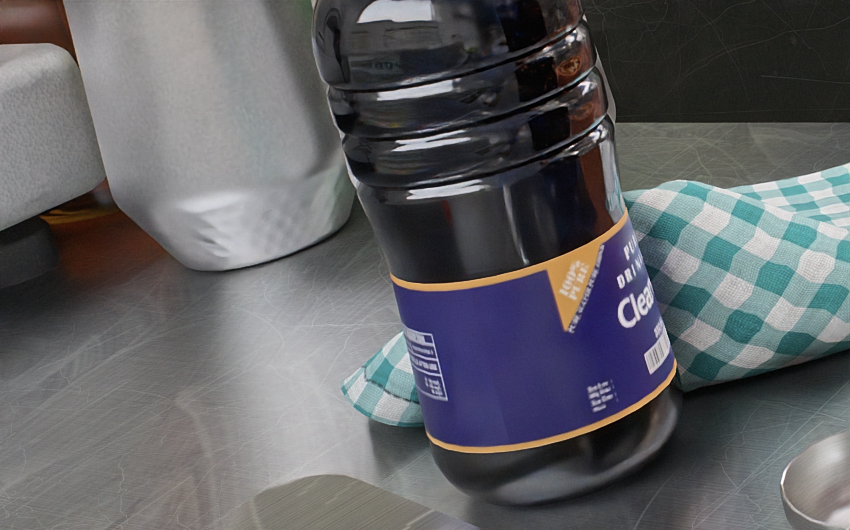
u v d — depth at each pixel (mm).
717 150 804
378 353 619
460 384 539
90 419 687
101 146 792
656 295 583
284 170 777
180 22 759
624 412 544
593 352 538
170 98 765
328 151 787
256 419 654
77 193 843
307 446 626
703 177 777
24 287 838
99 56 770
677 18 1150
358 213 832
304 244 800
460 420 543
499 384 535
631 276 547
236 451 634
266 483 607
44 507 628
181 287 794
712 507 531
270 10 772
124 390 705
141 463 642
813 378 590
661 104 1179
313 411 650
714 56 1144
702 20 1140
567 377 536
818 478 500
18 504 634
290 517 524
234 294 772
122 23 761
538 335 532
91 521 610
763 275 582
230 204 775
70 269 847
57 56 834
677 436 574
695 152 808
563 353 535
